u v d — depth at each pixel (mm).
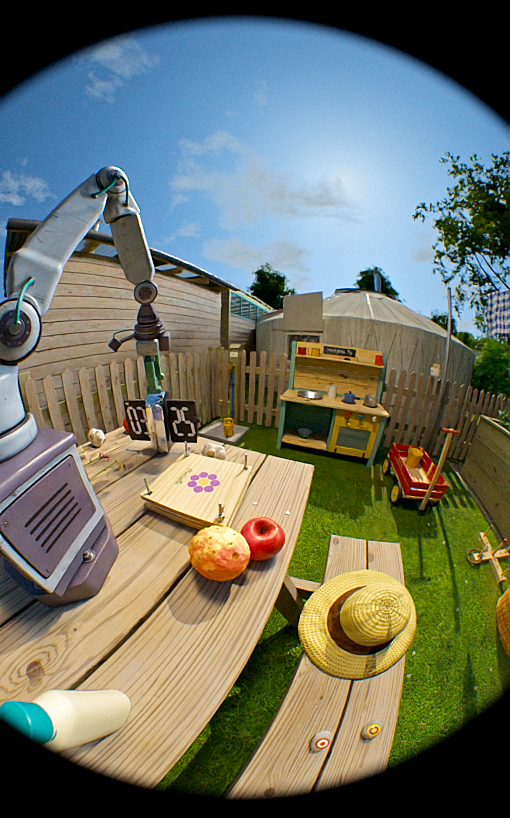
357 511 1080
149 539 267
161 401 491
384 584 252
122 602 147
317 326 2948
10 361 114
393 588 228
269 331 4166
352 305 3088
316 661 153
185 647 106
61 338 1226
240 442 2071
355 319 2510
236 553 188
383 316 2463
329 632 215
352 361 1611
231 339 4611
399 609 169
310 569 735
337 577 375
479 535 453
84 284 1263
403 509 992
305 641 211
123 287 1681
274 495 395
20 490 96
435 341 1941
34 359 1023
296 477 454
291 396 1738
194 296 2817
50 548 109
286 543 276
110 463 463
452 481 1090
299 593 398
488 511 567
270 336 4152
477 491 801
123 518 299
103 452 510
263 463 544
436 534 681
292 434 2037
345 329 2671
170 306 2419
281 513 345
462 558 412
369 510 1066
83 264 1162
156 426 506
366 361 1551
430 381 1377
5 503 74
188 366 1929
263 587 200
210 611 162
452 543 552
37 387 1094
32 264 101
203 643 115
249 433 2283
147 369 383
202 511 301
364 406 1563
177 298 2502
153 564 222
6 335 98
